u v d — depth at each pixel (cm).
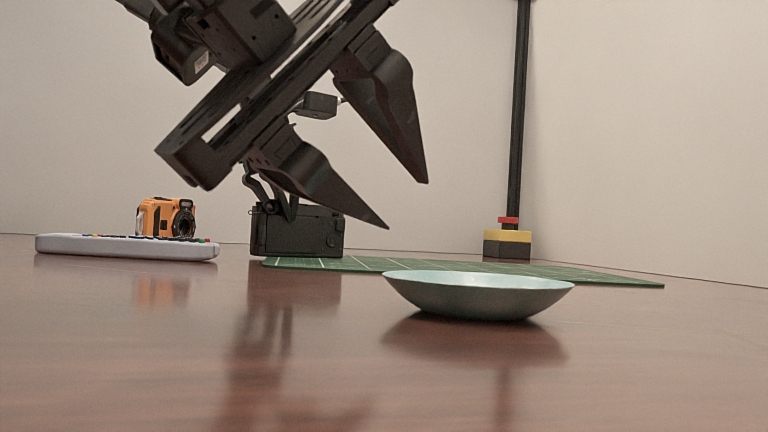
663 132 100.4
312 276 61.5
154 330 29.2
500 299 36.4
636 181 105.5
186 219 89.0
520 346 30.4
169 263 67.2
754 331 40.4
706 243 91.2
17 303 34.7
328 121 128.6
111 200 116.6
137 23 117.8
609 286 70.2
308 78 32.6
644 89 104.9
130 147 117.5
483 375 24.0
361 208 35.5
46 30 113.3
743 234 85.5
